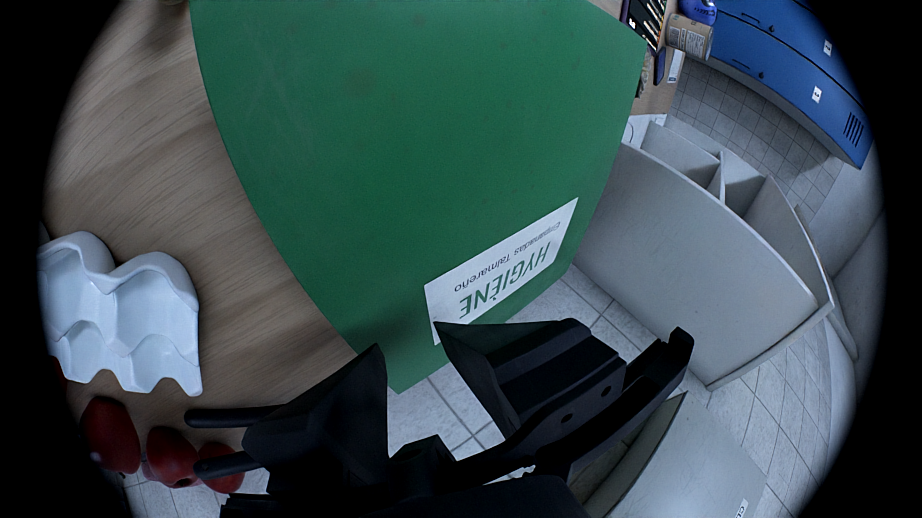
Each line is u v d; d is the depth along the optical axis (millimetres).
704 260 253
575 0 73
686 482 139
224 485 107
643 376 59
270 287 126
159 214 57
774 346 157
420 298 148
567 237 258
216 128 62
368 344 143
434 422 292
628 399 58
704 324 275
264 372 158
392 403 307
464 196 118
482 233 148
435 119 82
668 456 173
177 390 94
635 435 257
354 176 77
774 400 203
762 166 826
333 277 96
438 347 217
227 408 143
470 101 86
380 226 97
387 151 79
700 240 250
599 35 96
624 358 349
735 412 229
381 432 80
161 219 59
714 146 568
